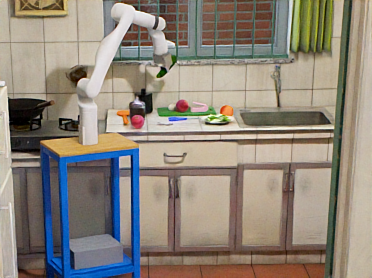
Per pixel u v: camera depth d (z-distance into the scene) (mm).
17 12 5602
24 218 5471
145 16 5082
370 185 2252
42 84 5806
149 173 5391
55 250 5557
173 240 5528
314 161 5385
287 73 5776
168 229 5505
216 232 5517
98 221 5501
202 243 5541
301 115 5717
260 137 5301
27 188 5435
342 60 2335
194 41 5820
